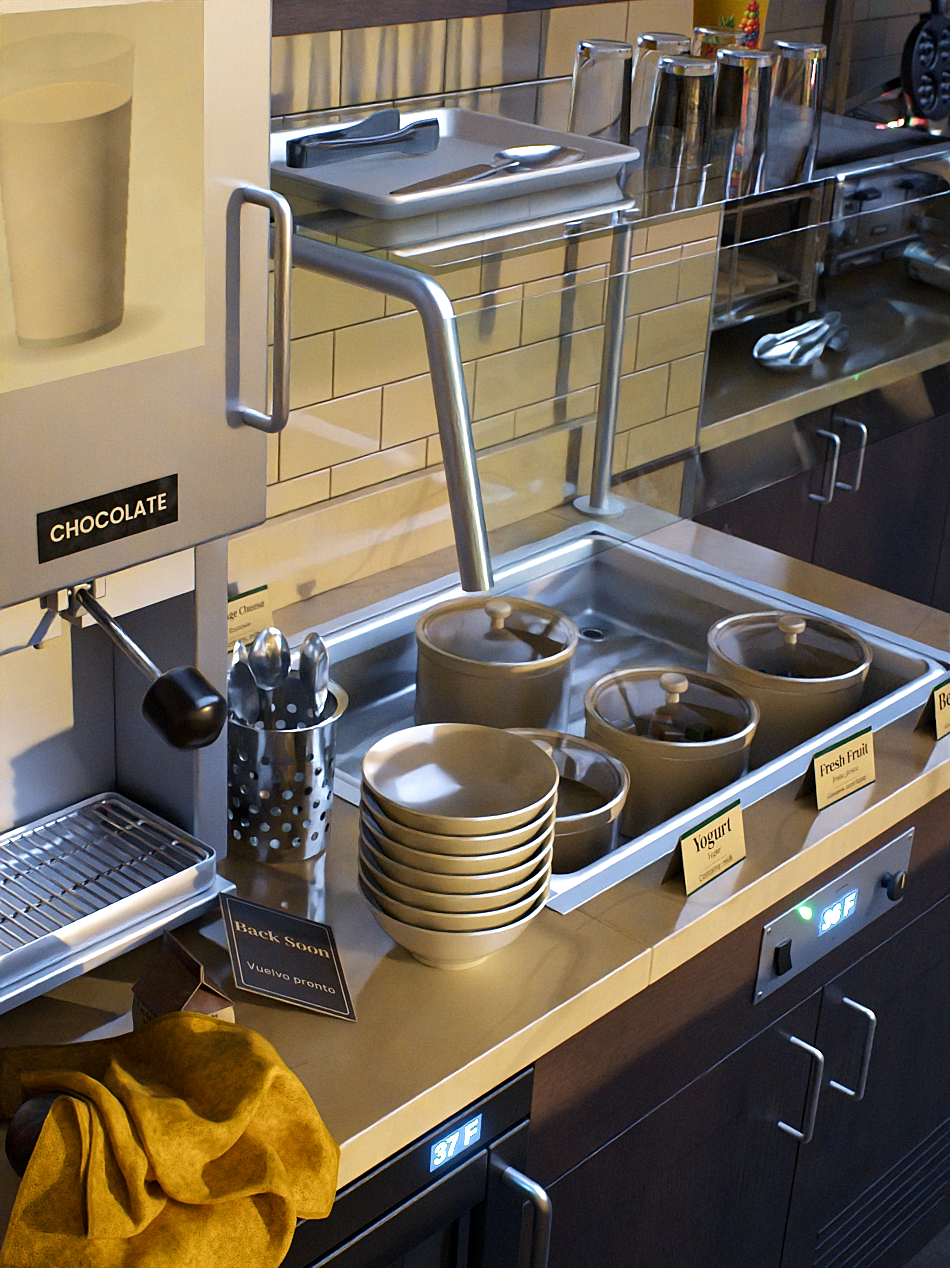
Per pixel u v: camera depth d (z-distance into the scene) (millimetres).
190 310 1357
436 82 2107
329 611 2162
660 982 1683
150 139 1284
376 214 1573
